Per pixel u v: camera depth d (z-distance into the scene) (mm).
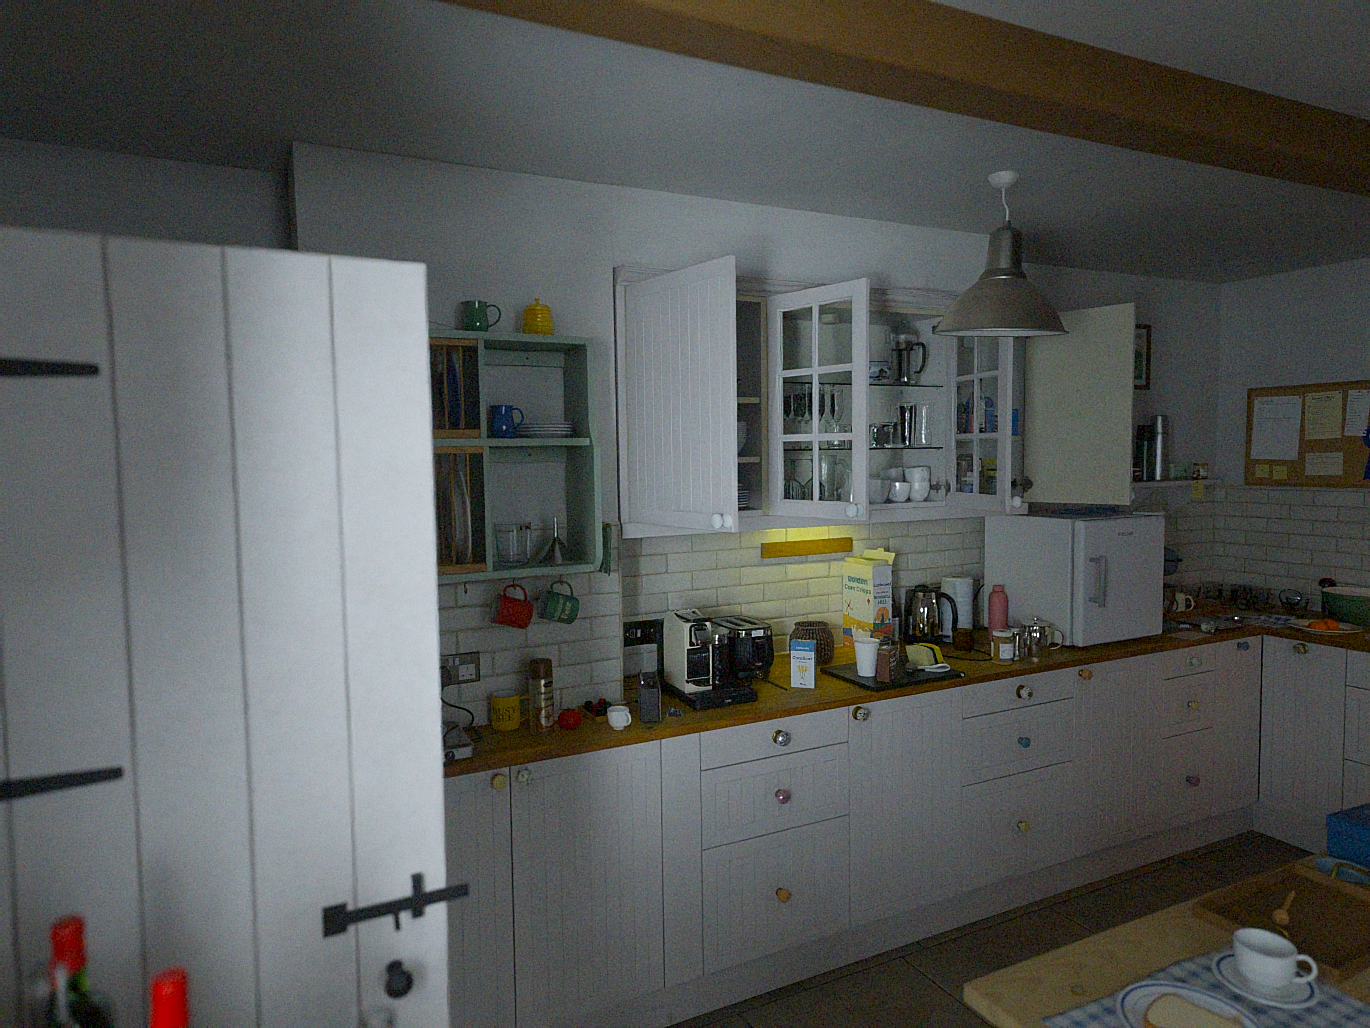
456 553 2304
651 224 2656
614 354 2626
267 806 1151
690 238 2718
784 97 1973
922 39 1559
